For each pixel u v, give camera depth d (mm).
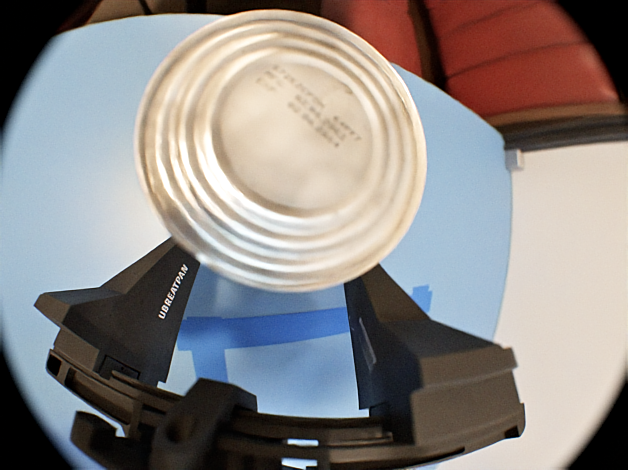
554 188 214
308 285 50
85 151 89
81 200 92
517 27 272
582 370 139
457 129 216
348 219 54
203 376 132
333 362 173
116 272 106
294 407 162
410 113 60
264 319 147
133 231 110
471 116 230
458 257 227
